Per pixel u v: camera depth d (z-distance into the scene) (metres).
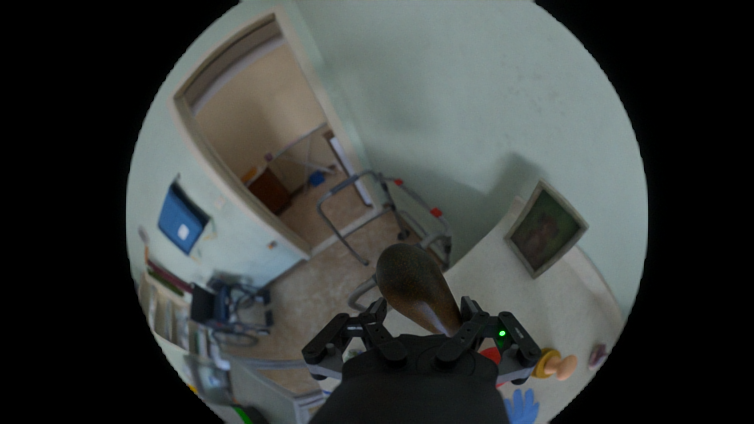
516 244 0.235
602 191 0.069
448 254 0.581
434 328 0.114
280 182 2.377
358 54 0.365
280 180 2.420
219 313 0.715
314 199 2.321
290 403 0.137
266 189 2.036
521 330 0.057
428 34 0.158
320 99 0.785
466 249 0.642
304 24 0.349
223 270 1.021
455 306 0.120
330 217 1.907
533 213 0.186
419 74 0.273
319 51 0.544
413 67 0.267
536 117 0.133
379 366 0.057
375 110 0.594
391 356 0.057
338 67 0.549
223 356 0.628
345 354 0.218
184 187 0.475
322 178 2.689
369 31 0.236
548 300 0.156
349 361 0.060
